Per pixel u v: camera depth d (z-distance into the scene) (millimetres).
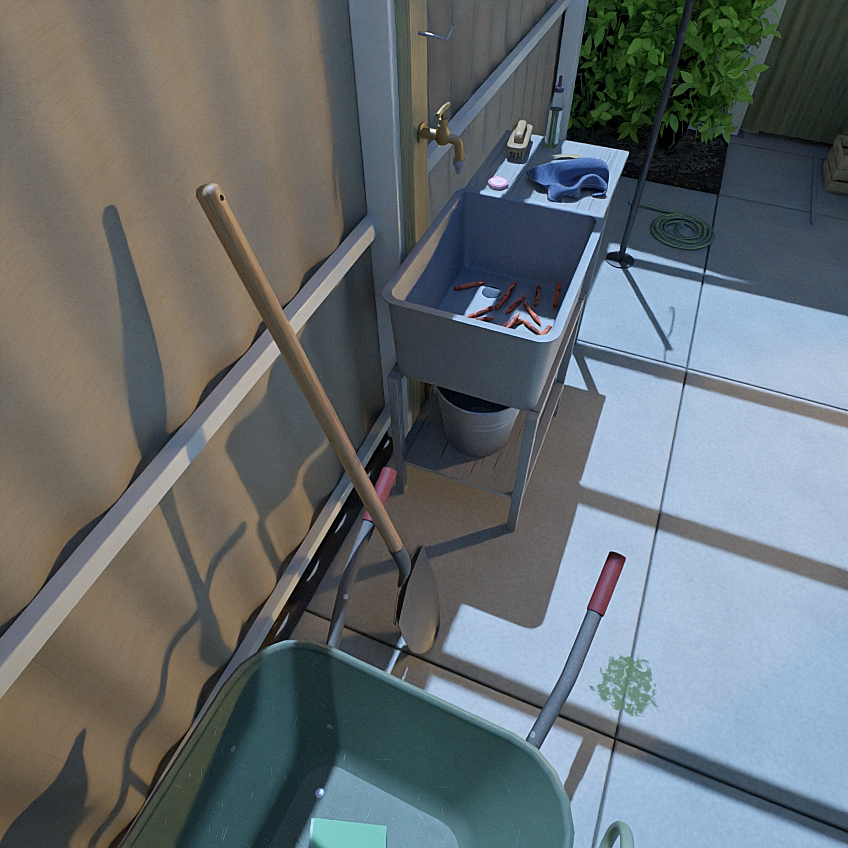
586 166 1759
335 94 1277
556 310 1812
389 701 1118
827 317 2667
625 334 2603
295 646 1146
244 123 1015
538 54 2680
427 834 1159
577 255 1776
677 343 2564
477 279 1914
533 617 1795
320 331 1542
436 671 1697
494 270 1925
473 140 2232
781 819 1452
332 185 1360
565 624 1780
